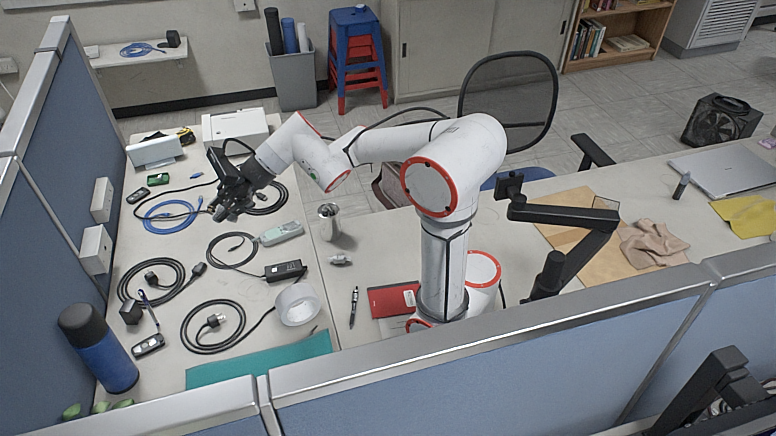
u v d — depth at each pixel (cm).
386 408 81.3
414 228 159.1
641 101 357.9
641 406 117.9
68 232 129.4
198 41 322.0
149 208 165.6
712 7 377.3
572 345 85.7
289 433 77.4
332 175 113.4
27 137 117.7
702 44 397.7
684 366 108.2
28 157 116.6
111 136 182.0
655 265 147.1
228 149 183.5
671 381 112.3
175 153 184.0
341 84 329.5
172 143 180.3
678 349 100.7
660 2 374.4
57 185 128.7
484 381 85.2
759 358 118.9
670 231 158.3
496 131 87.6
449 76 349.9
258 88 354.3
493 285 116.2
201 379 120.6
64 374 112.5
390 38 331.9
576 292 82.6
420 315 108.8
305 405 73.2
